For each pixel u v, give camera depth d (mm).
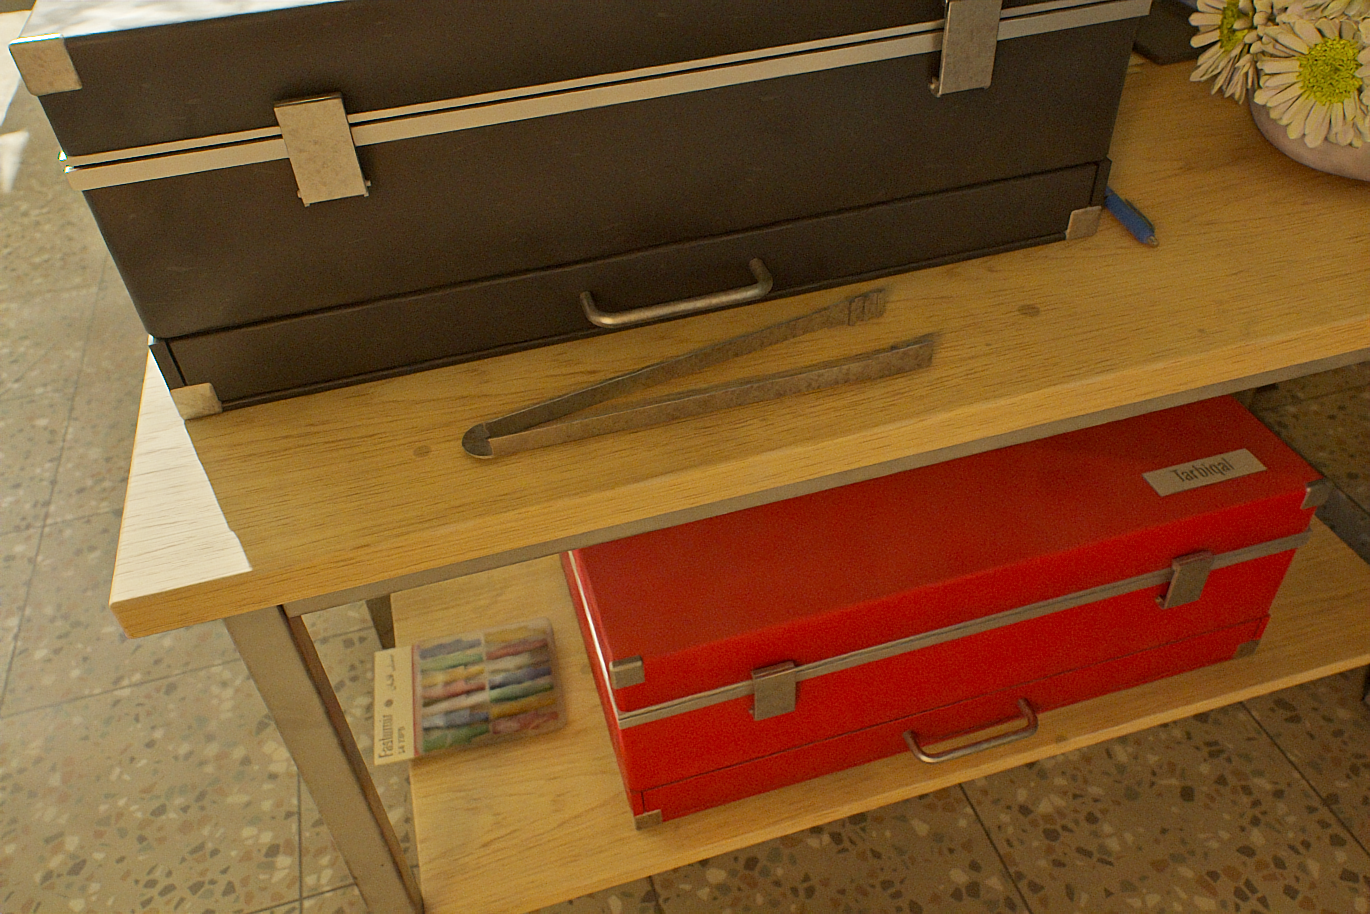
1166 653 892
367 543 505
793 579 756
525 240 571
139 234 513
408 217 545
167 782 1055
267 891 964
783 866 957
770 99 559
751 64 544
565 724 907
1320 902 911
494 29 499
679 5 516
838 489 823
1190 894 921
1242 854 946
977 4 547
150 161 493
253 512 524
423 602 1026
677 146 561
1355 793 984
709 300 590
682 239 598
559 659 966
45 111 472
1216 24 710
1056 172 642
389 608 1084
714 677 741
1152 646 880
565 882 808
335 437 565
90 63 462
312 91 494
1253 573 851
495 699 923
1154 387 587
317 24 477
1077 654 854
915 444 563
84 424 1494
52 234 1915
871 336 610
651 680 723
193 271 531
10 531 1338
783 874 951
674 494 537
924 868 949
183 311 543
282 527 515
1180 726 1045
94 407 1523
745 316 631
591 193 564
